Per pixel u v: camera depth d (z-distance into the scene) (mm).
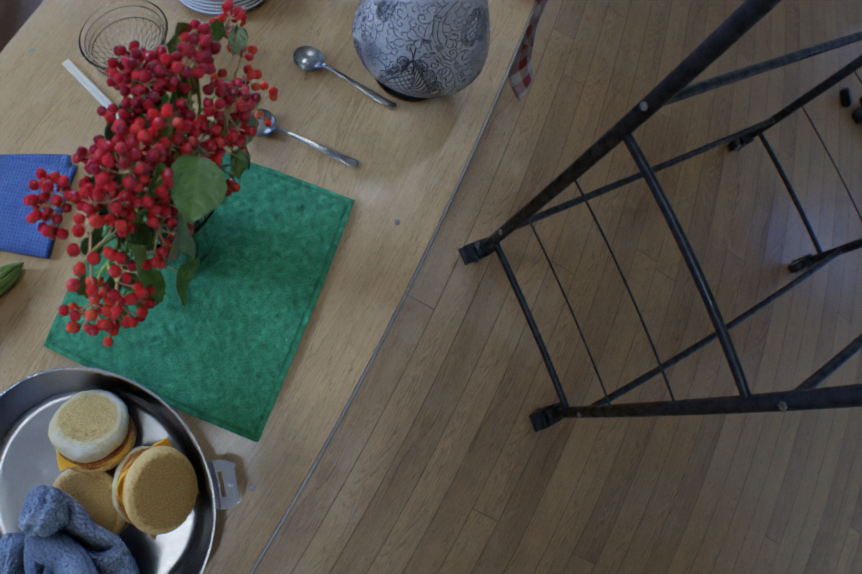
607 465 1274
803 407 512
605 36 1573
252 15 782
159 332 675
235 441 646
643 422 1292
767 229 1394
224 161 722
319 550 1273
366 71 751
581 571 1214
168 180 391
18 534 584
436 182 707
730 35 467
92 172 370
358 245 693
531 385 1336
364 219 700
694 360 1319
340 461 1320
